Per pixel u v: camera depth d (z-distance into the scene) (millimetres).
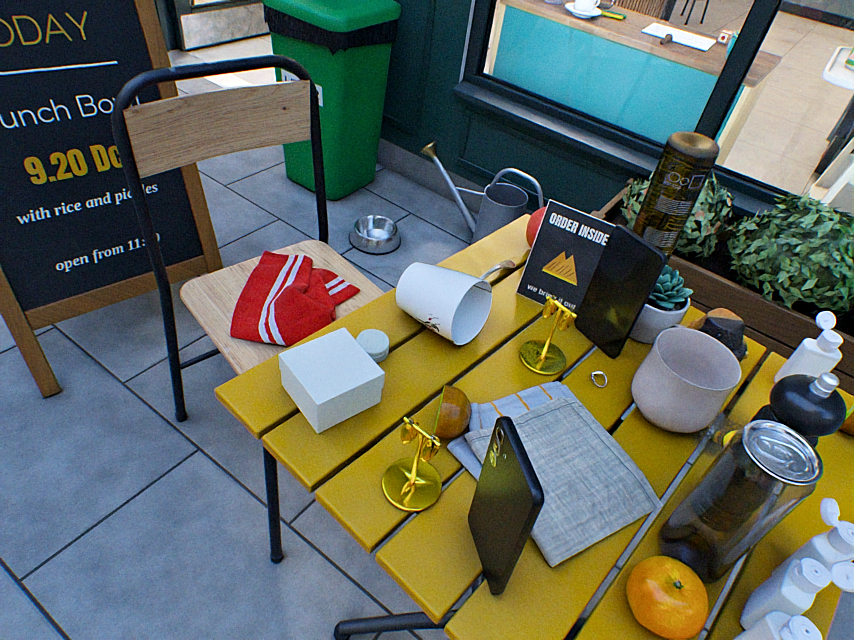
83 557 1180
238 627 1124
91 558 1181
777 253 1457
